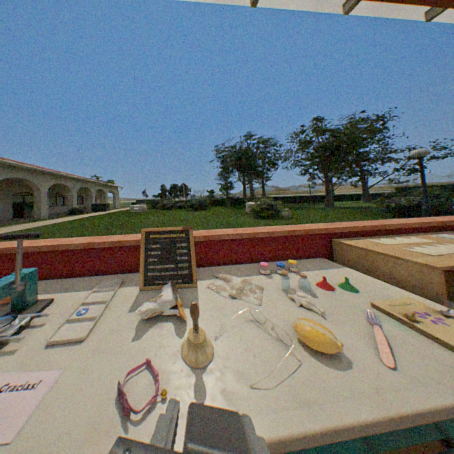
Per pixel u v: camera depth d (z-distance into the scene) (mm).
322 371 313
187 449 65
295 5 1092
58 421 255
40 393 293
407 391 276
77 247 759
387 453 452
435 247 689
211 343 375
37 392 294
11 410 270
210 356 344
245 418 122
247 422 119
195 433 71
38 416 262
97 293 605
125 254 790
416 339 372
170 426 108
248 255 849
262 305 507
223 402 271
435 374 300
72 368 336
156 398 275
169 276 636
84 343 394
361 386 286
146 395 285
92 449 225
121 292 609
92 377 317
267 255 859
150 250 672
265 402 269
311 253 884
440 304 522
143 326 441
